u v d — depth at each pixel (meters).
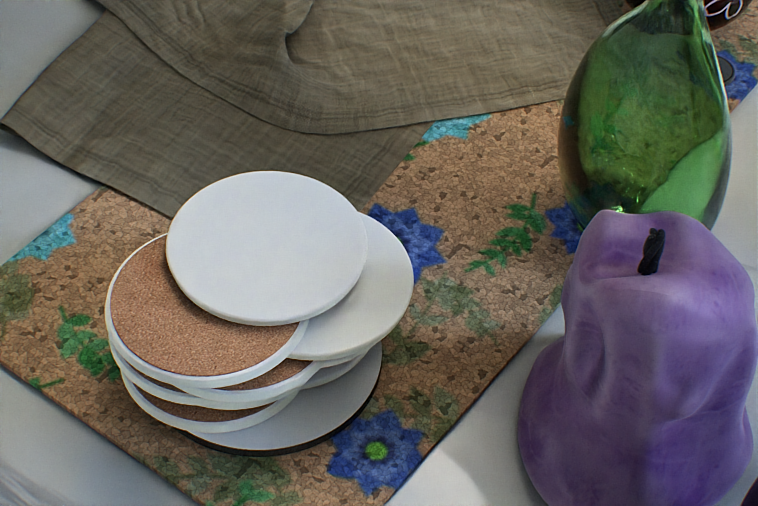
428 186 0.689
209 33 0.753
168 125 0.705
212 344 0.552
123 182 0.681
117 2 0.763
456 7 0.771
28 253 0.653
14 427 0.596
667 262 0.524
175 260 0.571
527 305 0.644
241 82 0.721
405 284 0.582
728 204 0.694
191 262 0.571
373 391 0.606
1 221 0.669
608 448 0.558
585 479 0.565
